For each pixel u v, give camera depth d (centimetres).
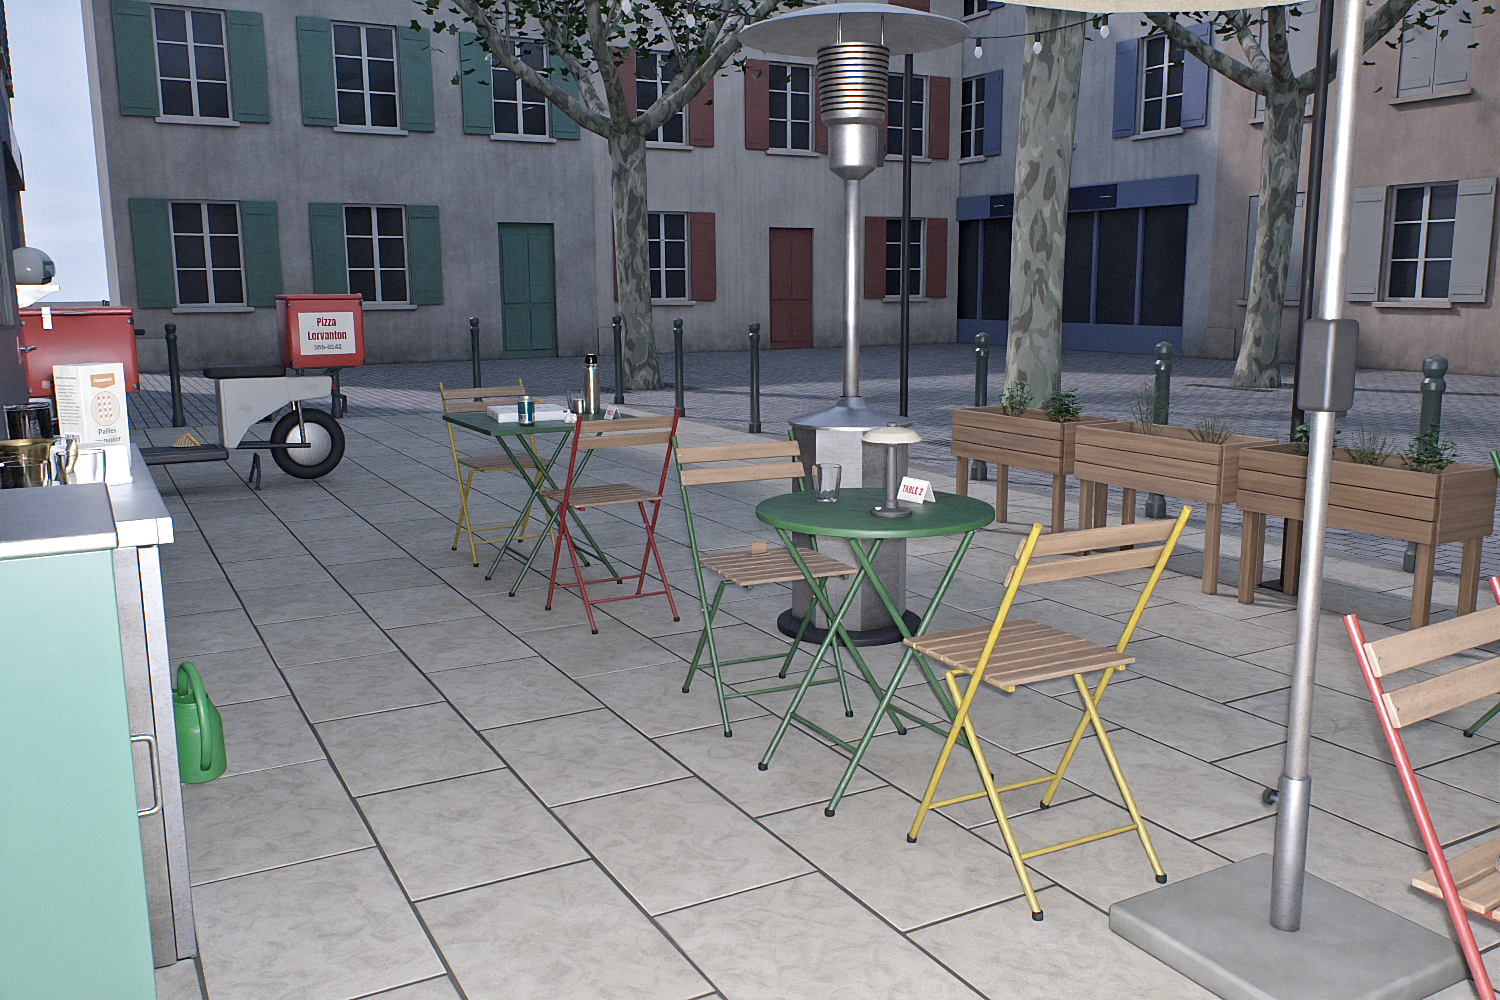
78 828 149.1
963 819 293.6
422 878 266.1
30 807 146.2
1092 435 547.8
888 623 443.3
